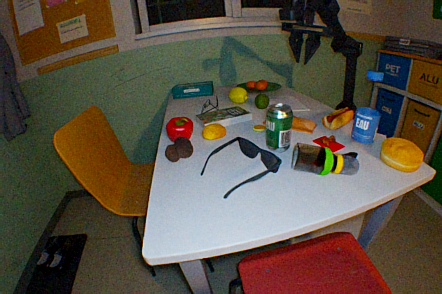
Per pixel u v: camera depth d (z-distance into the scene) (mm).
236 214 337
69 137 633
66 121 1198
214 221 328
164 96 1251
